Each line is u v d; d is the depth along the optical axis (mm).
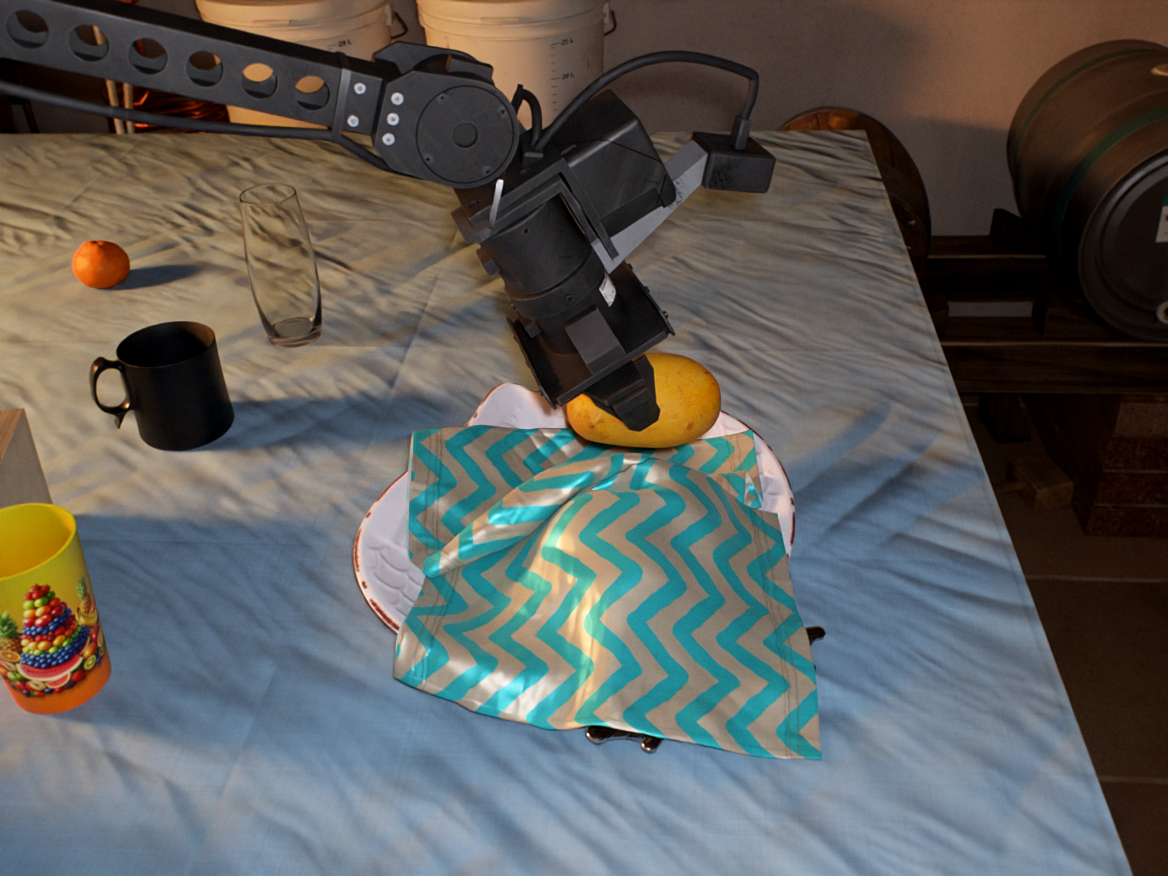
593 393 712
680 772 739
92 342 1245
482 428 940
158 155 1720
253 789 741
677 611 797
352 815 721
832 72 2286
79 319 1290
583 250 702
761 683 775
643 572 799
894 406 1085
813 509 959
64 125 2471
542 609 808
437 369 1172
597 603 791
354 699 801
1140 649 1915
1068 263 1911
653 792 727
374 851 699
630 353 701
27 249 1453
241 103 607
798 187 1535
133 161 1703
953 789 722
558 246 687
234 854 701
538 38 1813
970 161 2363
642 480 866
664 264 1357
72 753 771
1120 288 1900
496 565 861
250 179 1628
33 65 2405
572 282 696
